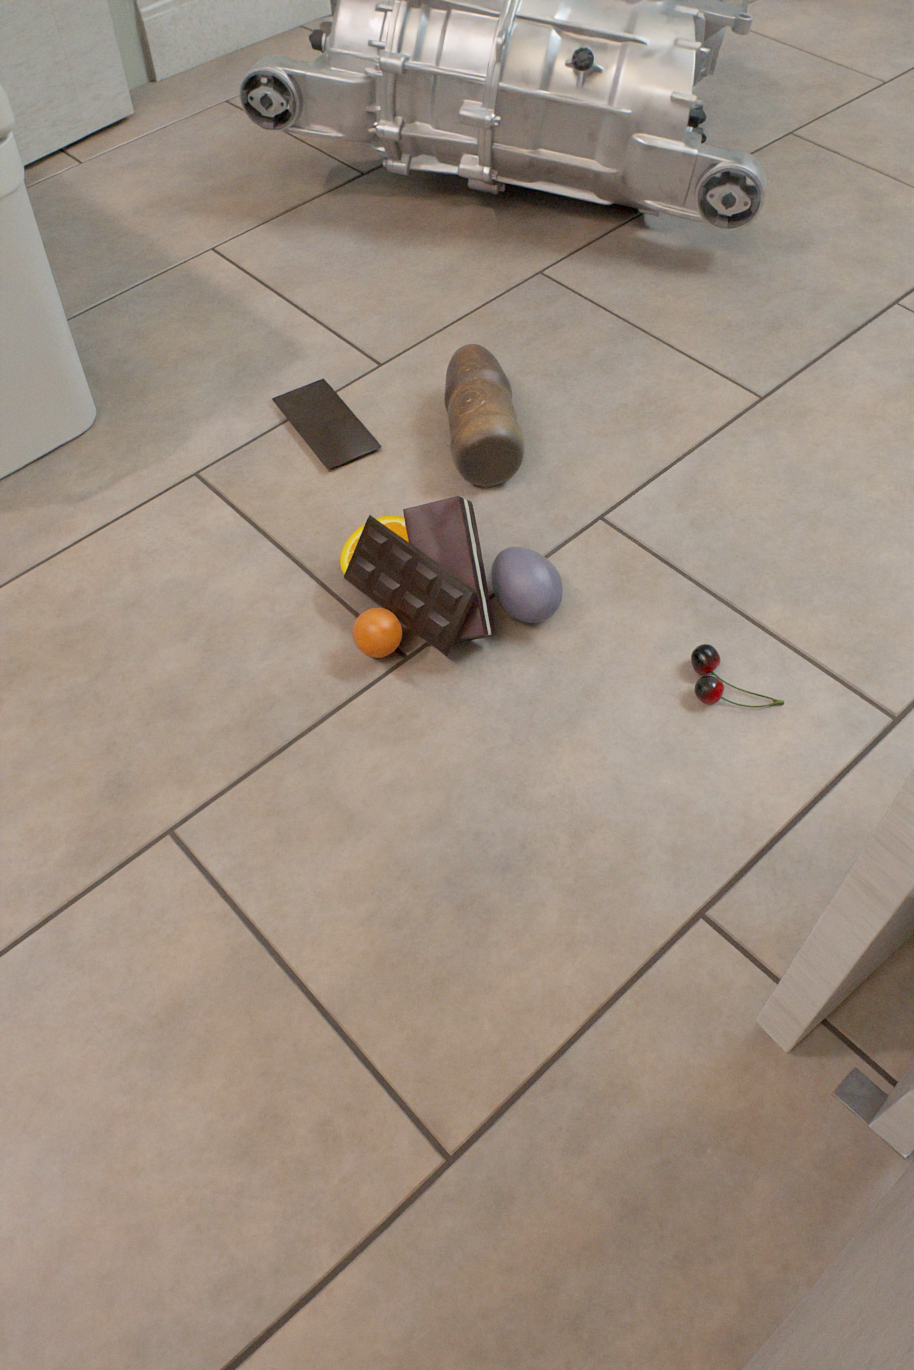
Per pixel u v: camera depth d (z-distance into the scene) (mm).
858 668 892
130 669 919
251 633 939
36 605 967
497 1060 710
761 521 997
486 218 1323
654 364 1140
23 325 977
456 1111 692
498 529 1004
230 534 1013
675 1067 704
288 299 1239
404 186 1377
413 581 877
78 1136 691
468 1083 702
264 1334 621
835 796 820
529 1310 622
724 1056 707
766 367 1131
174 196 1386
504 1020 726
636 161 1173
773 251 1260
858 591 942
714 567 965
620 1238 644
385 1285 633
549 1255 640
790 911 766
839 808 814
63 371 1040
